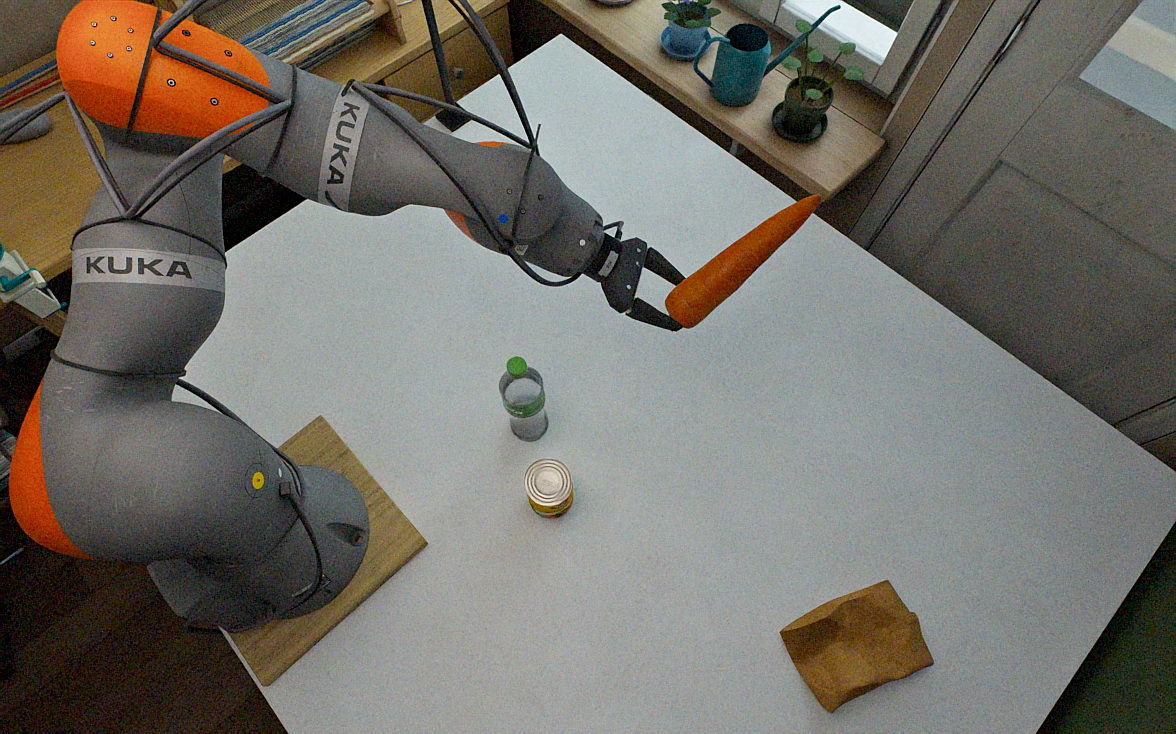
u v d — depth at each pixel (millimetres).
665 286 1215
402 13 1611
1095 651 1132
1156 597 1131
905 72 1344
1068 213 1221
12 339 1997
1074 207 1208
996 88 1165
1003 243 1357
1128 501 1029
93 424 614
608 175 1333
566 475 958
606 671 934
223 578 802
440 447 1084
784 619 961
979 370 1131
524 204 706
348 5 1447
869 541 1008
